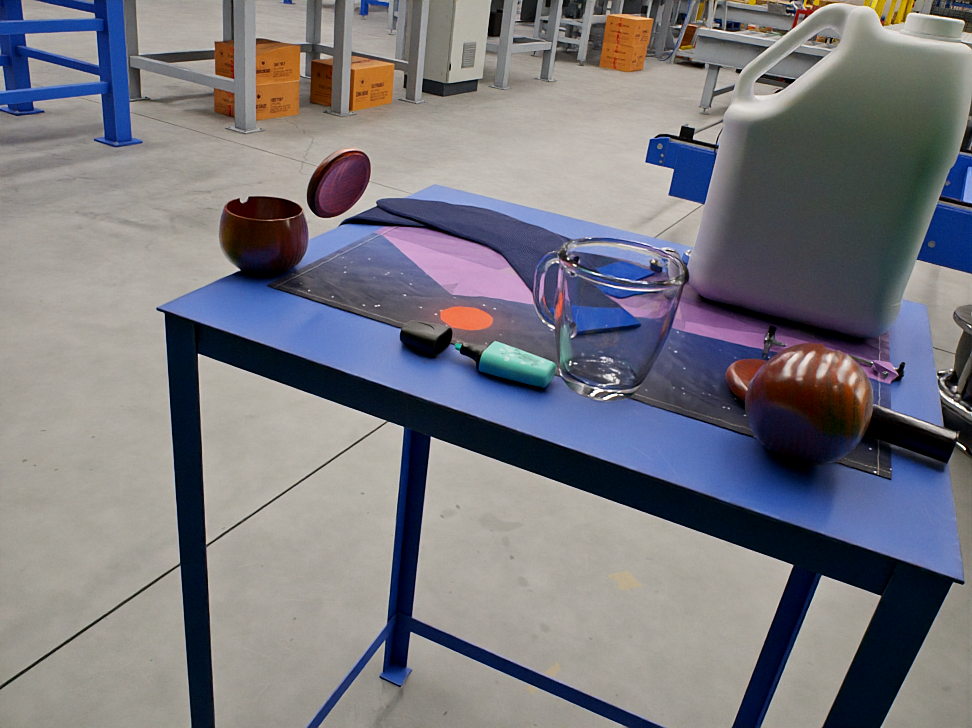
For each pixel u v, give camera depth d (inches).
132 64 186.17
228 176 145.67
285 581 59.66
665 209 159.59
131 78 188.21
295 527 65.03
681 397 23.44
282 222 26.66
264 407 80.04
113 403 77.55
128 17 182.47
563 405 22.31
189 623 30.46
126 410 76.77
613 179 175.72
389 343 24.38
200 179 142.27
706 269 29.25
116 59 149.39
